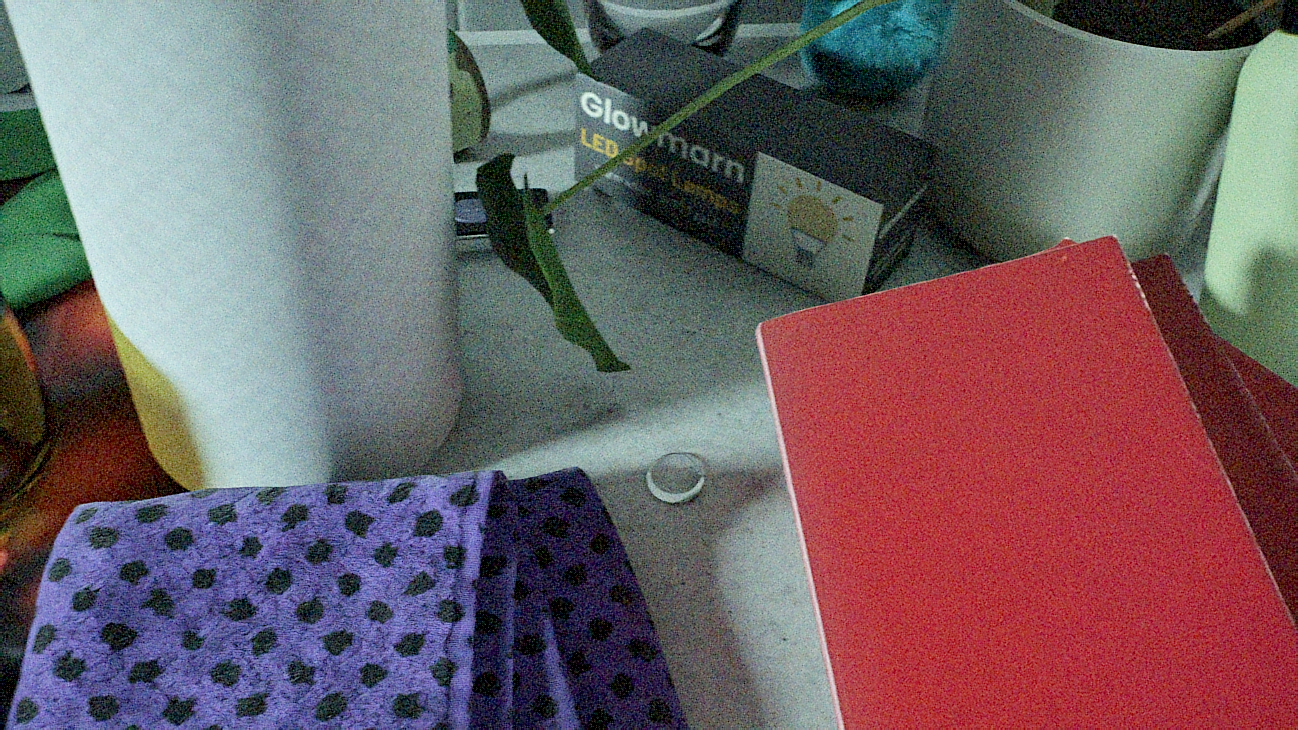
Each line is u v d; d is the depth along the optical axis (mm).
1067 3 534
